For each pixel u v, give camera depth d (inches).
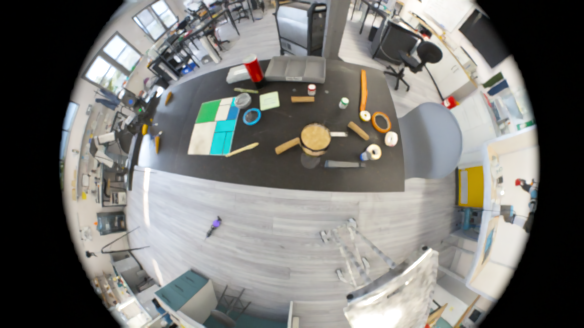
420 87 50.69
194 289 26.49
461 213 36.35
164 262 38.63
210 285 35.64
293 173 15.99
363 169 15.72
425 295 5.86
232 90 18.67
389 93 17.56
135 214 44.30
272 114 17.40
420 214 39.90
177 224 43.14
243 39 62.56
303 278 38.54
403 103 48.62
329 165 13.88
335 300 35.52
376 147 15.34
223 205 44.23
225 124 17.47
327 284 37.53
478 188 21.84
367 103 17.25
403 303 6.22
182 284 25.38
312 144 8.87
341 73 18.38
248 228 42.60
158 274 36.00
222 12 35.13
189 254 40.47
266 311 34.98
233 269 39.58
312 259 39.94
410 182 42.60
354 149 16.18
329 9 17.77
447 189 40.27
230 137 17.06
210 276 38.57
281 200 43.91
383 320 5.92
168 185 46.58
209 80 19.77
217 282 38.03
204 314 22.12
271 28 63.72
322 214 42.63
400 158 15.71
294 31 33.41
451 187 40.14
